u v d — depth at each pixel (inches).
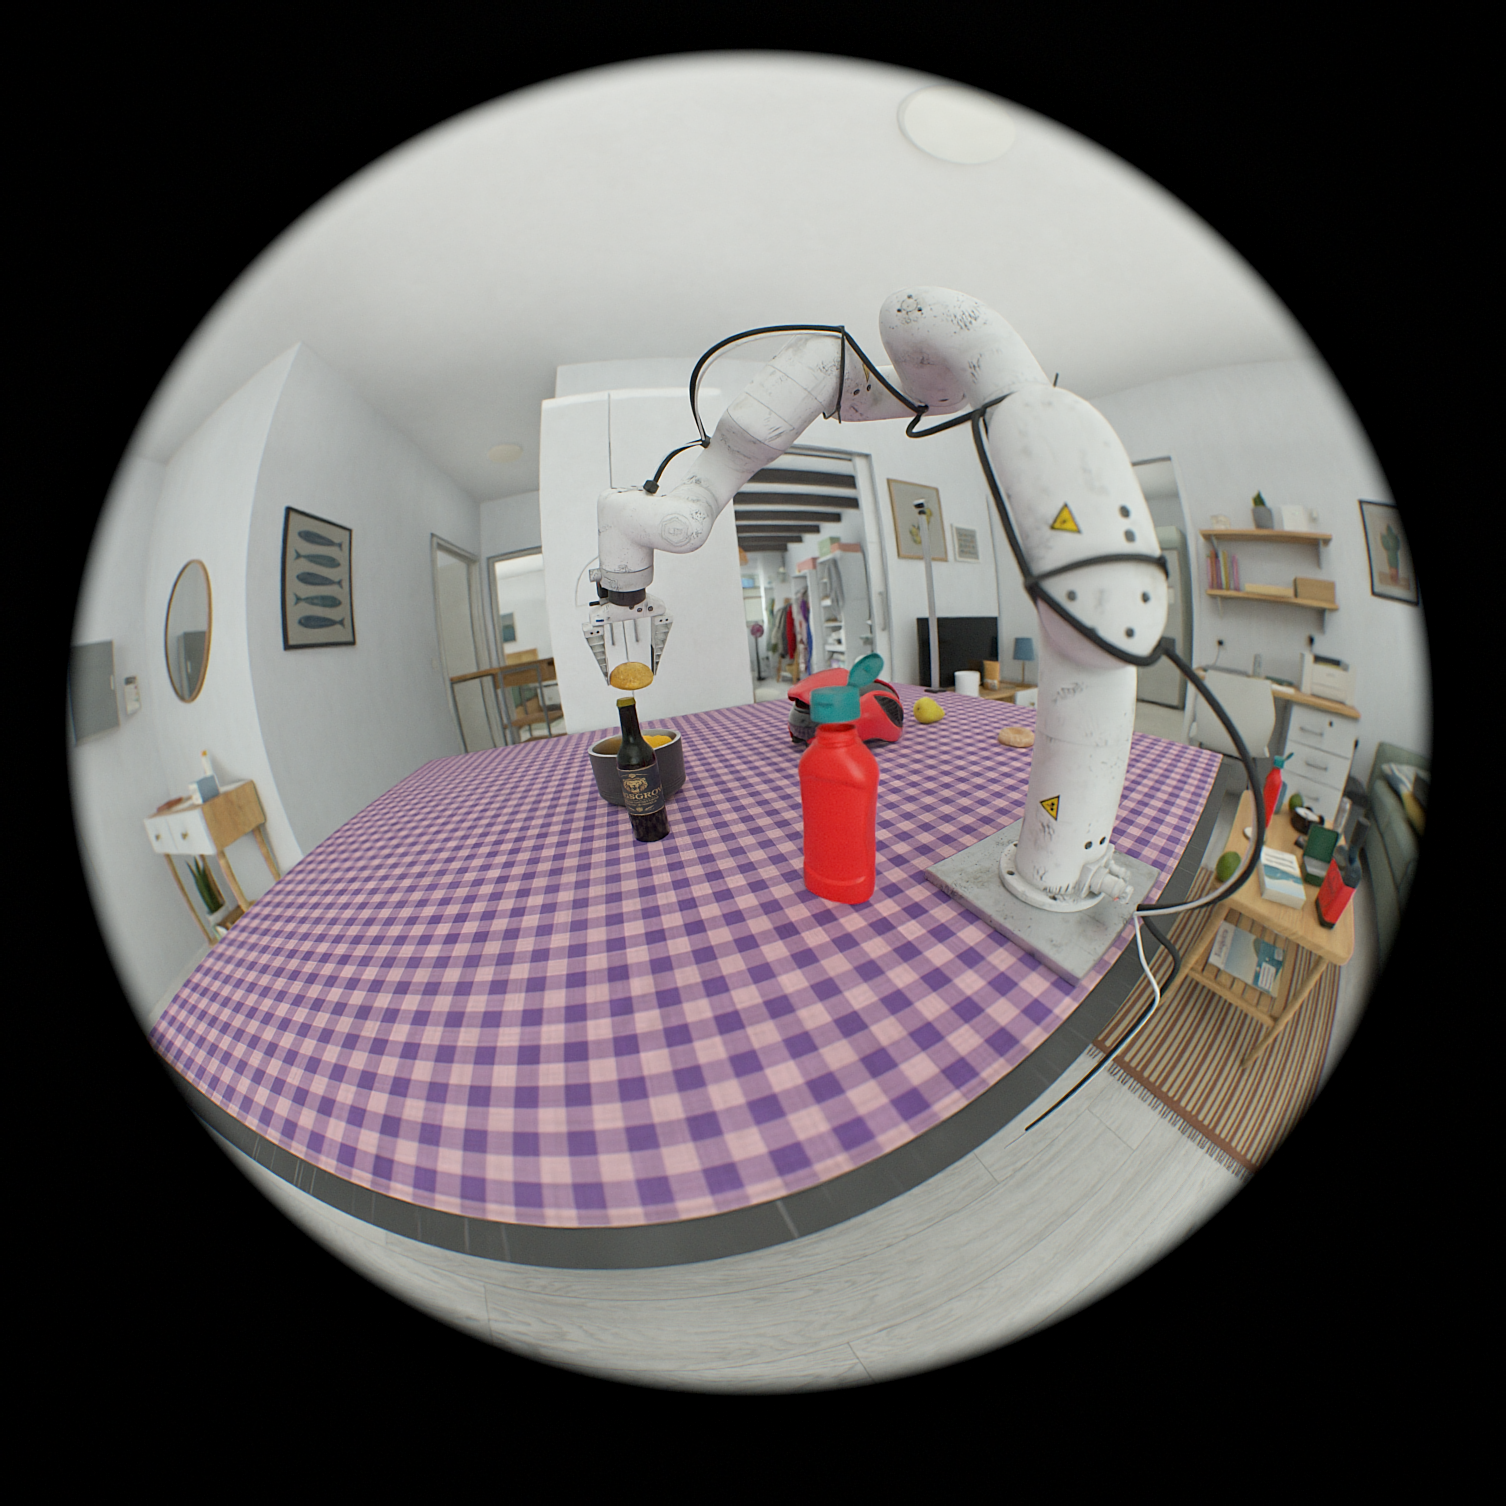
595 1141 4.81
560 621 48.50
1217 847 31.40
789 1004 9.35
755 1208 3.36
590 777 30.84
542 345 42.78
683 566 51.71
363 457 38.43
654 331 47.48
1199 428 26.43
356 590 45.68
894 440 74.99
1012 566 84.64
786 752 32.52
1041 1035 5.98
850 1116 5.49
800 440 69.09
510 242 15.39
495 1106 5.07
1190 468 34.70
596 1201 3.14
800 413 12.32
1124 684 8.26
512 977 10.09
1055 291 21.84
